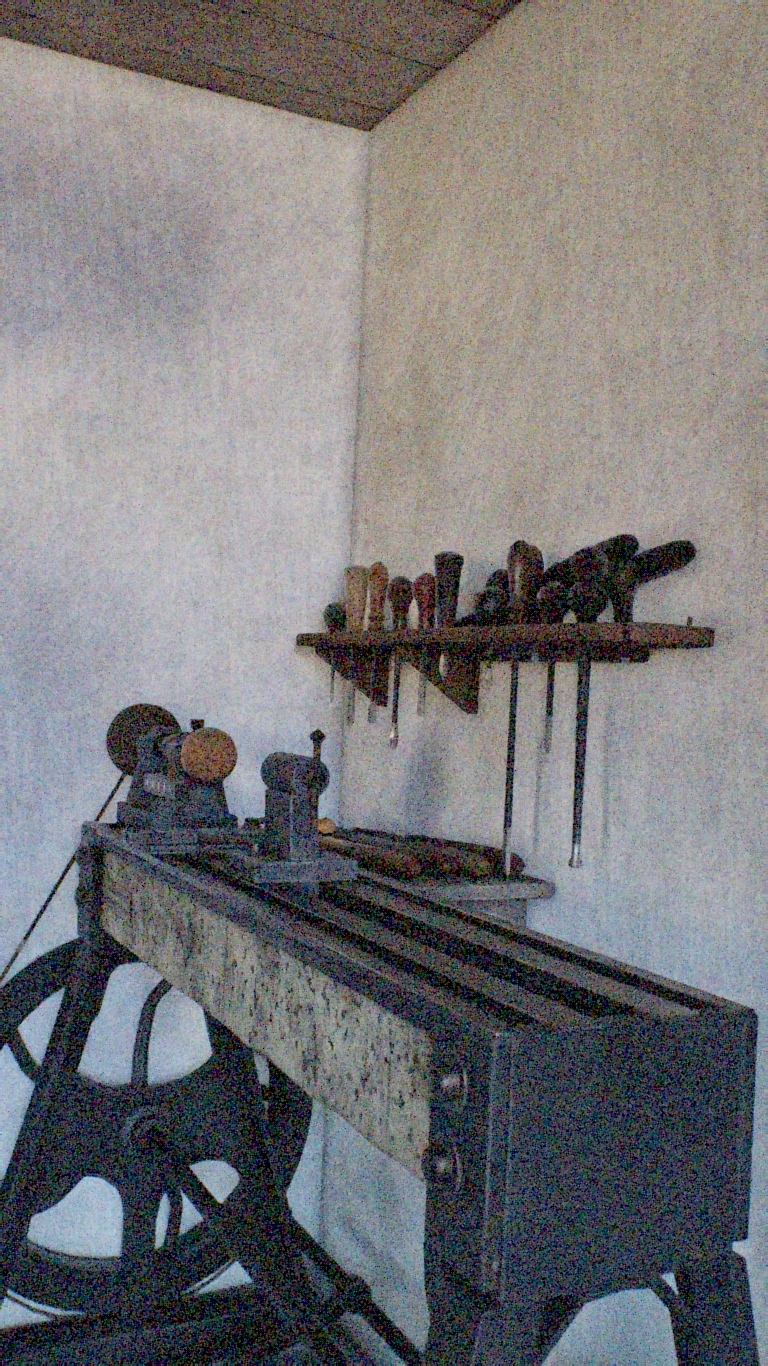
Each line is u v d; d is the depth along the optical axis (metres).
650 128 1.807
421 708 2.082
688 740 1.680
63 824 2.424
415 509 2.413
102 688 2.451
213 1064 2.378
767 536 1.563
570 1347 1.862
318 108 2.568
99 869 2.205
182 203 2.499
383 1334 2.038
